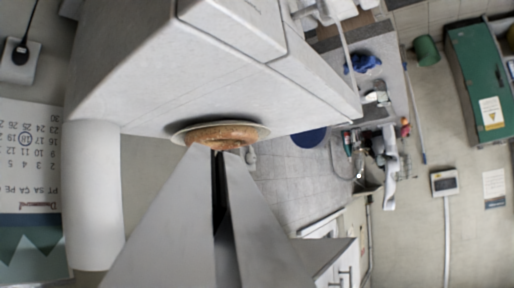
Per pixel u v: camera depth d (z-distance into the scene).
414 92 2.278
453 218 1.910
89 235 0.303
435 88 2.134
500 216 1.575
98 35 0.272
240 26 0.182
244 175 0.084
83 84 0.283
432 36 2.006
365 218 2.377
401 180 2.307
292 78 0.289
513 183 1.513
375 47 0.611
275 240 0.059
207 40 0.194
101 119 0.349
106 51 0.240
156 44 0.188
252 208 0.068
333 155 1.740
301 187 1.234
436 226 2.012
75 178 0.313
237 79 0.275
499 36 1.577
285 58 0.240
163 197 0.057
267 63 0.251
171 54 0.207
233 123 0.390
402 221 2.246
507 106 1.356
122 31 0.218
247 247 0.053
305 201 1.245
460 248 1.806
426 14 1.668
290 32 0.250
